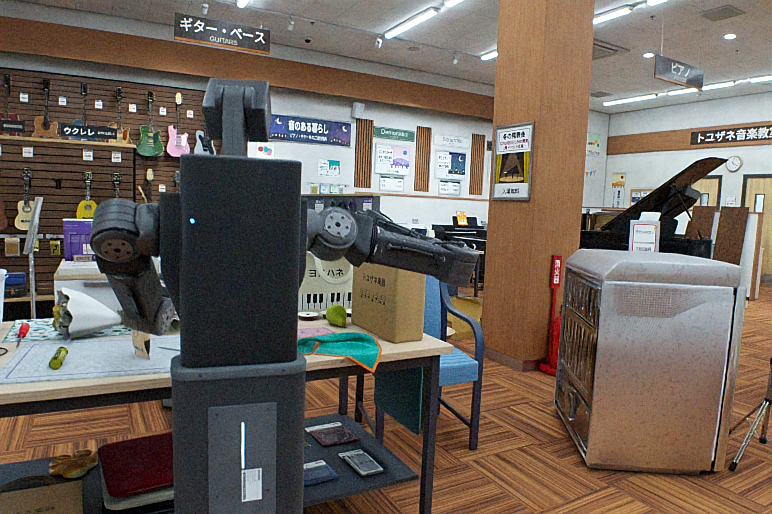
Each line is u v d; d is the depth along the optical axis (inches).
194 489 33.64
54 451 90.37
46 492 61.04
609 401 90.77
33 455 88.36
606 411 91.00
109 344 59.69
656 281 88.46
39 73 275.99
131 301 43.39
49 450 90.59
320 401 121.56
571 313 111.06
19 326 65.99
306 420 89.38
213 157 32.41
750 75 337.97
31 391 44.61
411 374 77.28
